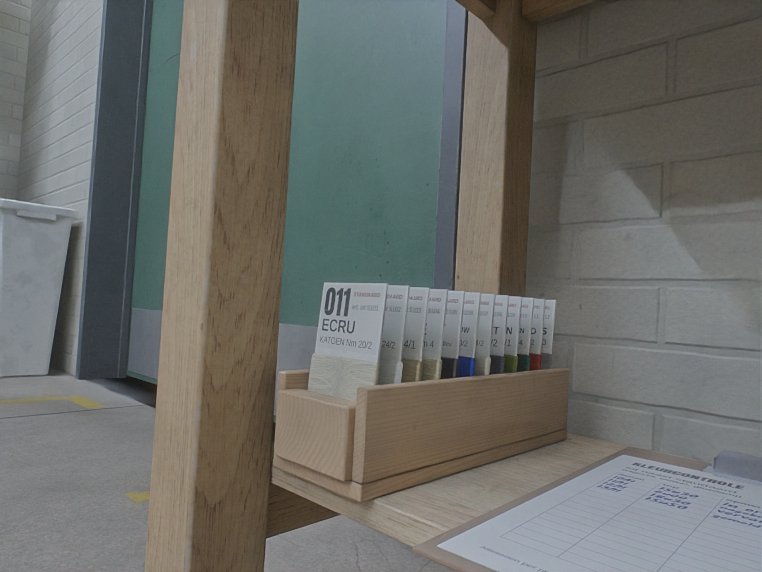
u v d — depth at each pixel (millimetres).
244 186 423
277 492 475
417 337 428
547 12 705
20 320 1968
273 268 444
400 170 1173
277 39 443
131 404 1610
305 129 1416
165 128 2007
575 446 549
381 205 1206
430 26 1140
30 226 1970
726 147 615
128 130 2111
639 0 692
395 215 1175
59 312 2236
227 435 416
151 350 1966
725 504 386
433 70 1126
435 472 415
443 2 1120
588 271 715
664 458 508
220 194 409
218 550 412
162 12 2092
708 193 624
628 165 689
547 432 544
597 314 704
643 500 385
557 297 743
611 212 700
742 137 605
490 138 711
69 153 2280
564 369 570
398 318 413
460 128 863
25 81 2882
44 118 2580
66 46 2408
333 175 1326
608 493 396
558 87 762
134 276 2116
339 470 364
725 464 462
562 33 763
